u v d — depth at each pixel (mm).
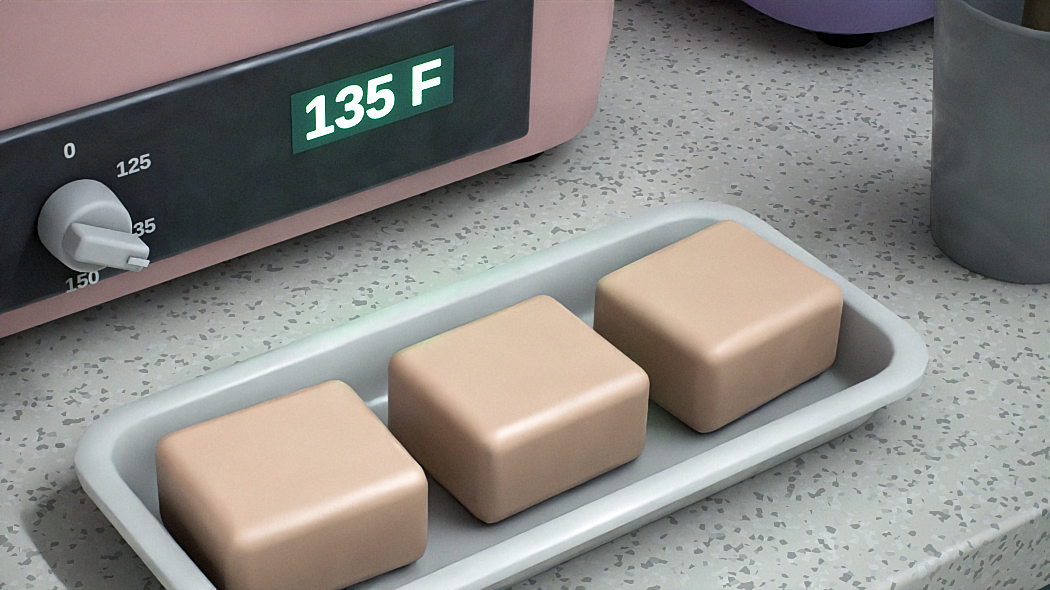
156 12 661
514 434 630
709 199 803
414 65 726
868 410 668
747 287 690
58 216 661
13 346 718
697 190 807
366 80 717
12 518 649
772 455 650
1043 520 670
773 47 898
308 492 604
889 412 703
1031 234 749
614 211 794
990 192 744
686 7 924
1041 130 721
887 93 870
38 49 643
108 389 701
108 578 629
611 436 655
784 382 693
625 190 806
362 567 617
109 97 667
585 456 652
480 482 635
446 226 783
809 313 686
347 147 727
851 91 870
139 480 651
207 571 611
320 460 615
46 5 637
